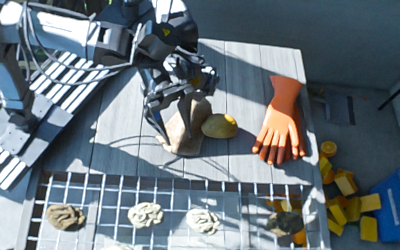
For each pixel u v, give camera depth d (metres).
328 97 2.263
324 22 1.857
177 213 1.800
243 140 1.101
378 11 1.767
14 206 1.689
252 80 1.223
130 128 1.064
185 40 0.738
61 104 1.063
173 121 1.092
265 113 1.163
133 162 1.012
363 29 1.893
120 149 1.026
